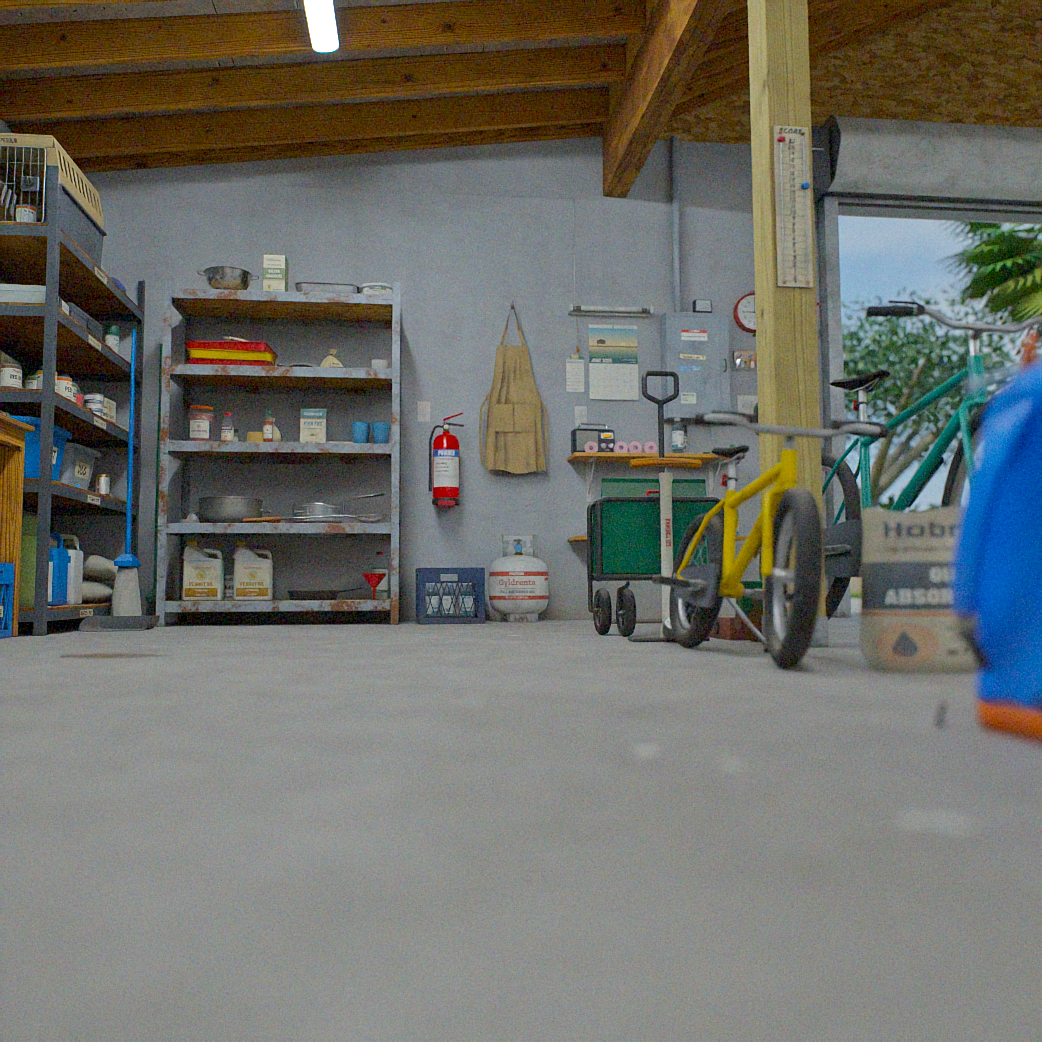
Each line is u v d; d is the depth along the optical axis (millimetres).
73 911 512
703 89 5131
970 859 602
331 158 5073
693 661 2196
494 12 4170
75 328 3890
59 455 3978
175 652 2592
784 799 773
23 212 3782
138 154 4912
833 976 422
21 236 3784
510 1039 365
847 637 3181
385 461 4954
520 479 5056
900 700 1434
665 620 2932
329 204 5052
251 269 4975
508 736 1106
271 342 4957
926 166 5112
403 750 1014
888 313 2482
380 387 4940
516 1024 378
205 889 549
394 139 5080
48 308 3650
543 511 5057
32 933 480
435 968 433
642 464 3033
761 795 788
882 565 1905
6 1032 373
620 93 5072
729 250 5300
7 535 3502
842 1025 375
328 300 4556
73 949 458
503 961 441
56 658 2388
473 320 5095
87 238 4093
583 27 4214
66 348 4298
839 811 731
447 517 4994
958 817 710
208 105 4410
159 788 827
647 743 1052
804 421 2716
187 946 462
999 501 1112
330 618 4881
